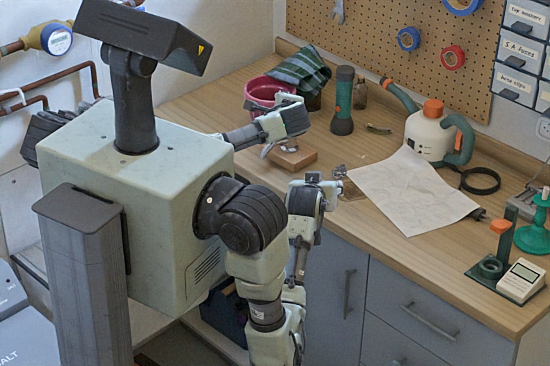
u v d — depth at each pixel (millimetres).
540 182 2470
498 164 2533
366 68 2748
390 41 2640
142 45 1526
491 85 2290
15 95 2351
